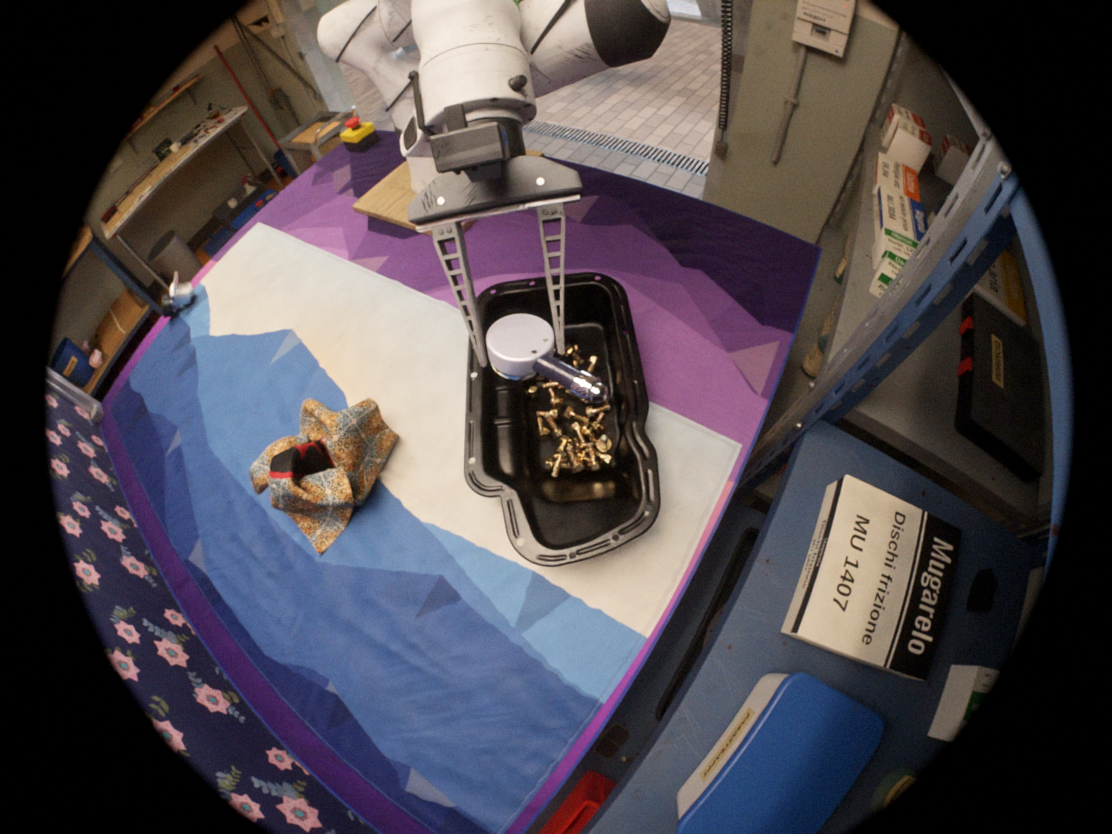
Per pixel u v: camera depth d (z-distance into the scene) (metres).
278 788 0.273
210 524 0.484
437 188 0.277
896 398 0.453
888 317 0.323
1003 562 0.335
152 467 0.538
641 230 0.644
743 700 0.334
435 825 0.308
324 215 0.772
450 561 0.443
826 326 0.898
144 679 0.256
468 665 0.391
